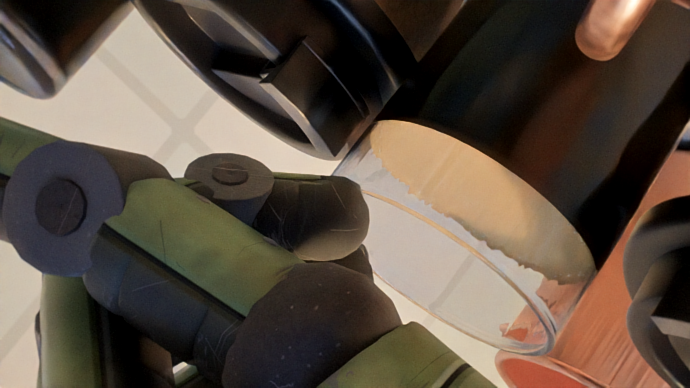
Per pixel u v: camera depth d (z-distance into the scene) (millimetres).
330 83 270
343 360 133
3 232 151
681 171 431
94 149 145
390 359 132
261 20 265
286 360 133
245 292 137
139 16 457
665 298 245
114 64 453
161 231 141
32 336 444
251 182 189
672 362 289
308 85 266
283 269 139
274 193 189
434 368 132
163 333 142
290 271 140
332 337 133
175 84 467
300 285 137
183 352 142
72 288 160
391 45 272
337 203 190
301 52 264
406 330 136
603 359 401
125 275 142
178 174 470
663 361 287
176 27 325
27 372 444
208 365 140
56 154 146
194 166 191
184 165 471
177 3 323
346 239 191
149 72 461
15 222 147
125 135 457
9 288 438
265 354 134
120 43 454
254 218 188
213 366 140
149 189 144
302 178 193
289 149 496
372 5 266
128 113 457
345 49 274
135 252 141
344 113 275
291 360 133
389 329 138
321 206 189
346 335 133
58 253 145
